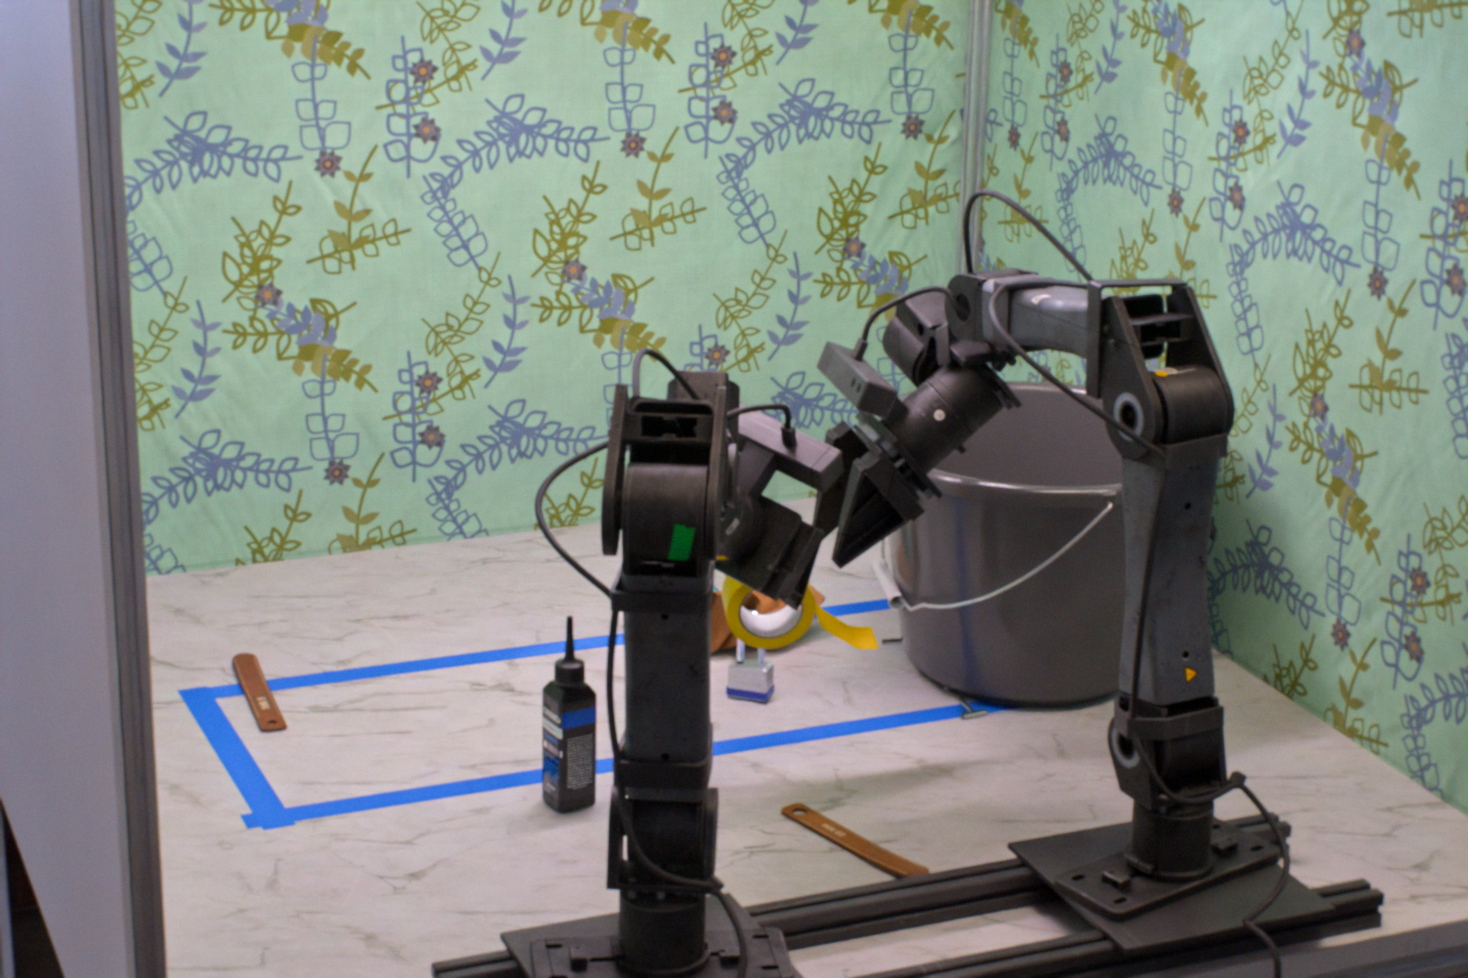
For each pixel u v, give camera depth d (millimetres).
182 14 2625
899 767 2383
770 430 2189
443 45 2738
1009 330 2157
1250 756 2422
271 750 2389
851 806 2305
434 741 2415
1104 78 2743
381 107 2733
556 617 2709
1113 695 2548
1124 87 2709
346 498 2854
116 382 1568
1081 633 2466
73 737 1802
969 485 2392
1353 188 2367
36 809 2049
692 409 1865
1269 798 2338
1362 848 2249
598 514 2978
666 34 2830
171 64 2636
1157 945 2011
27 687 2017
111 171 1524
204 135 2671
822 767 2380
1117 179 2741
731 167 2908
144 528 2776
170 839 2218
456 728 2443
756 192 2930
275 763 2363
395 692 2519
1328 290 2418
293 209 2731
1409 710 2373
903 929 2096
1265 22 2465
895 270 3029
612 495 1769
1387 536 2375
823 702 2518
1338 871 2207
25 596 1967
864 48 2926
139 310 2701
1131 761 2072
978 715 2491
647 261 2904
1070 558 2423
